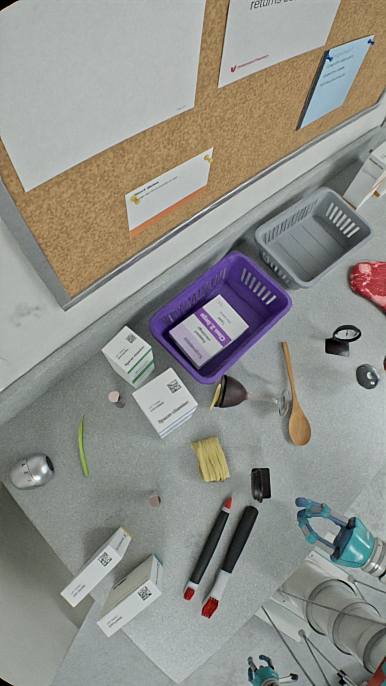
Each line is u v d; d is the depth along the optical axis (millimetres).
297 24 351
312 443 683
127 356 548
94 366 685
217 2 264
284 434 683
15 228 312
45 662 442
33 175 287
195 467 644
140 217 457
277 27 336
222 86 362
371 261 830
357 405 720
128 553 583
